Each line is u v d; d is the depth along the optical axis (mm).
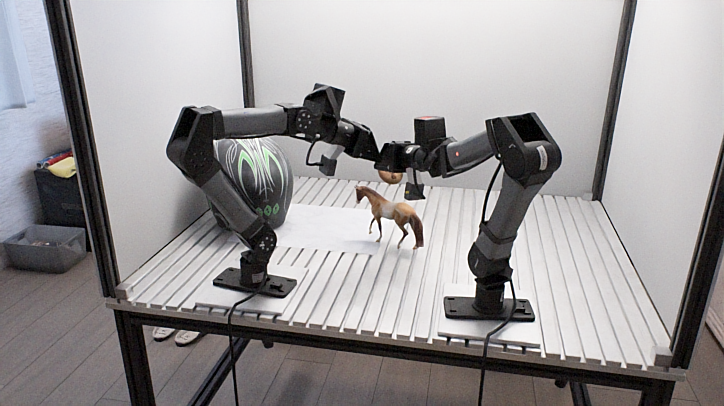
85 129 1115
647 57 1448
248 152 1498
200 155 1072
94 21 1159
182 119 1103
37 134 3067
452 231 1599
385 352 1174
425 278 1373
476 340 1121
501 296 1164
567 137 1791
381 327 1160
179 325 1260
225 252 1470
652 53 1409
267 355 2250
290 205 1772
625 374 1070
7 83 2575
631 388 1089
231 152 1498
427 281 1336
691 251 1068
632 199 1477
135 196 1352
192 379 2114
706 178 1028
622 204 1568
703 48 1091
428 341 1137
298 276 1336
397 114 1874
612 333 1166
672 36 1272
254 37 1875
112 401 2003
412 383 2101
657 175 1296
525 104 1779
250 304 1221
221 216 1544
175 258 1437
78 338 2348
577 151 1801
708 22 1077
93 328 2415
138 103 1333
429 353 1164
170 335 2367
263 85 1931
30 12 2955
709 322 2417
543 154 982
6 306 2571
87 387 2070
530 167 971
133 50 1298
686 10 1198
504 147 1006
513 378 2130
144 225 1400
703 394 2055
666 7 1331
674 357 1036
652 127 1361
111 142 1245
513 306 1160
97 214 1179
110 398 2017
